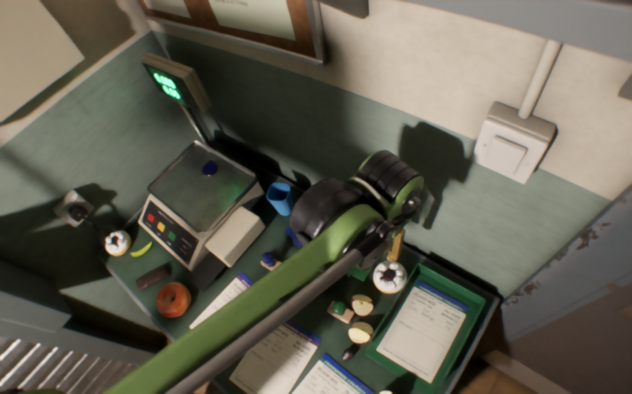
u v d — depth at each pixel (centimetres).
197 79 78.9
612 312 57.8
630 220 38.9
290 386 76.1
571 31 11.5
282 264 38.2
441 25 38.9
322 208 41.9
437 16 38.3
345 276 89.4
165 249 102.7
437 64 43.9
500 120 40.3
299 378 77.1
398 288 81.8
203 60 85.1
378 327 76.2
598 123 34.8
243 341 29.1
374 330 80.6
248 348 29.2
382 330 79.9
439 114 50.7
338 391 74.0
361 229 40.7
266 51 65.7
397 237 58.9
